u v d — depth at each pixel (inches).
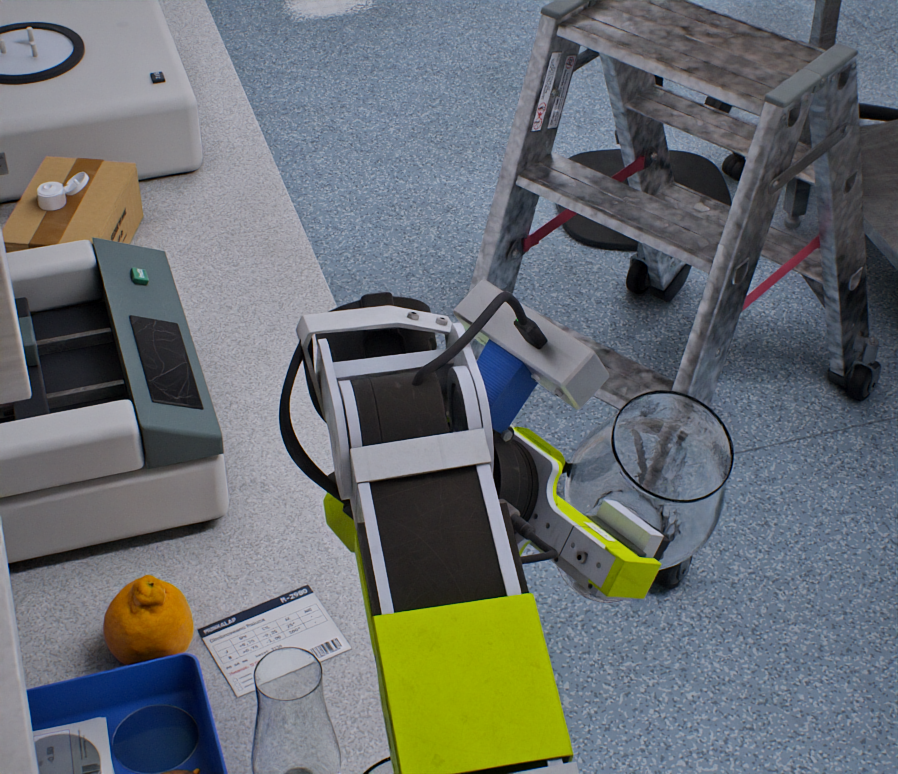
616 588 32.99
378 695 50.66
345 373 31.59
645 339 121.49
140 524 54.82
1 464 51.46
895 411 115.37
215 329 64.60
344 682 51.05
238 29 157.92
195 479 54.34
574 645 98.82
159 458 53.30
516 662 26.74
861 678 96.95
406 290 126.01
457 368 30.27
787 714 94.89
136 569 54.69
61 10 76.64
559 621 100.28
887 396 116.61
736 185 137.37
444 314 123.72
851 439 113.10
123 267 59.43
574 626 99.98
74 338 57.84
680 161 139.03
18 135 69.21
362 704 50.39
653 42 95.34
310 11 160.75
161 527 55.23
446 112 146.24
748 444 112.67
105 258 59.41
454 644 26.88
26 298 58.39
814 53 94.28
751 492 109.04
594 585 33.15
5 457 51.38
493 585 27.74
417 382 29.71
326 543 55.65
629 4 98.84
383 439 29.21
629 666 97.59
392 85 149.86
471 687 26.43
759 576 103.21
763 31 96.40
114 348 58.17
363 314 32.23
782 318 123.49
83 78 71.81
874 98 148.38
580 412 115.17
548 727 26.08
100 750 48.62
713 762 92.28
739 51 94.44
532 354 32.80
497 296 31.46
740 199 91.36
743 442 112.83
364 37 156.79
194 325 64.79
